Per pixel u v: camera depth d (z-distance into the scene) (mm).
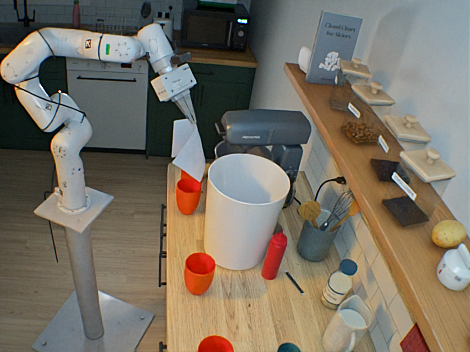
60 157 1278
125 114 3002
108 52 1076
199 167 1283
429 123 956
